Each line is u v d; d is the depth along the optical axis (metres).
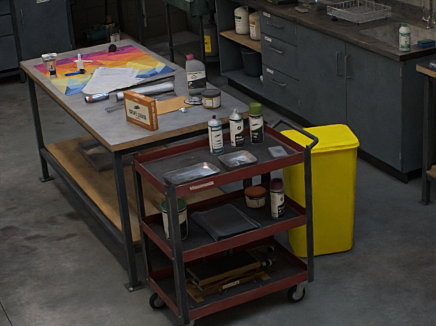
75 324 4.298
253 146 4.194
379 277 4.498
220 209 4.284
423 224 4.988
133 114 4.409
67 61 5.590
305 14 6.103
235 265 4.244
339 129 4.650
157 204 4.915
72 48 8.210
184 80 5.031
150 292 4.535
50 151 5.773
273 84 6.663
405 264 4.595
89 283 4.660
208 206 4.368
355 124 5.747
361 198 5.362
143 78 5.126
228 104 4.598
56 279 4.721
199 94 4.775
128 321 4.295
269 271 4.355
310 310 4.268
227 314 4.293
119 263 4.840
